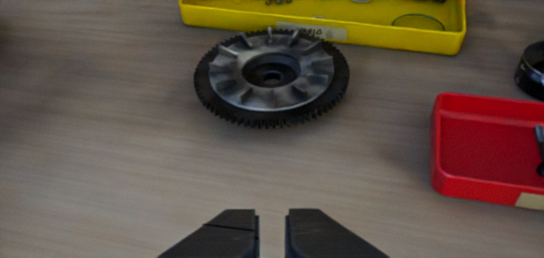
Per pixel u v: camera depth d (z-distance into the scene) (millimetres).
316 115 295
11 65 371
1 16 429
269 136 300
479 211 252
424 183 267
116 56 374
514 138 287
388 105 318
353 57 361
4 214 263
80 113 324
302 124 308
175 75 353
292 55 338
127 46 384
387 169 276
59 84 350
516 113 293
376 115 311
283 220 252
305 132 302
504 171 268
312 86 310
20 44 393
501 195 246
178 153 292
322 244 103
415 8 406
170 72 356
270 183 272
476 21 392
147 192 270
